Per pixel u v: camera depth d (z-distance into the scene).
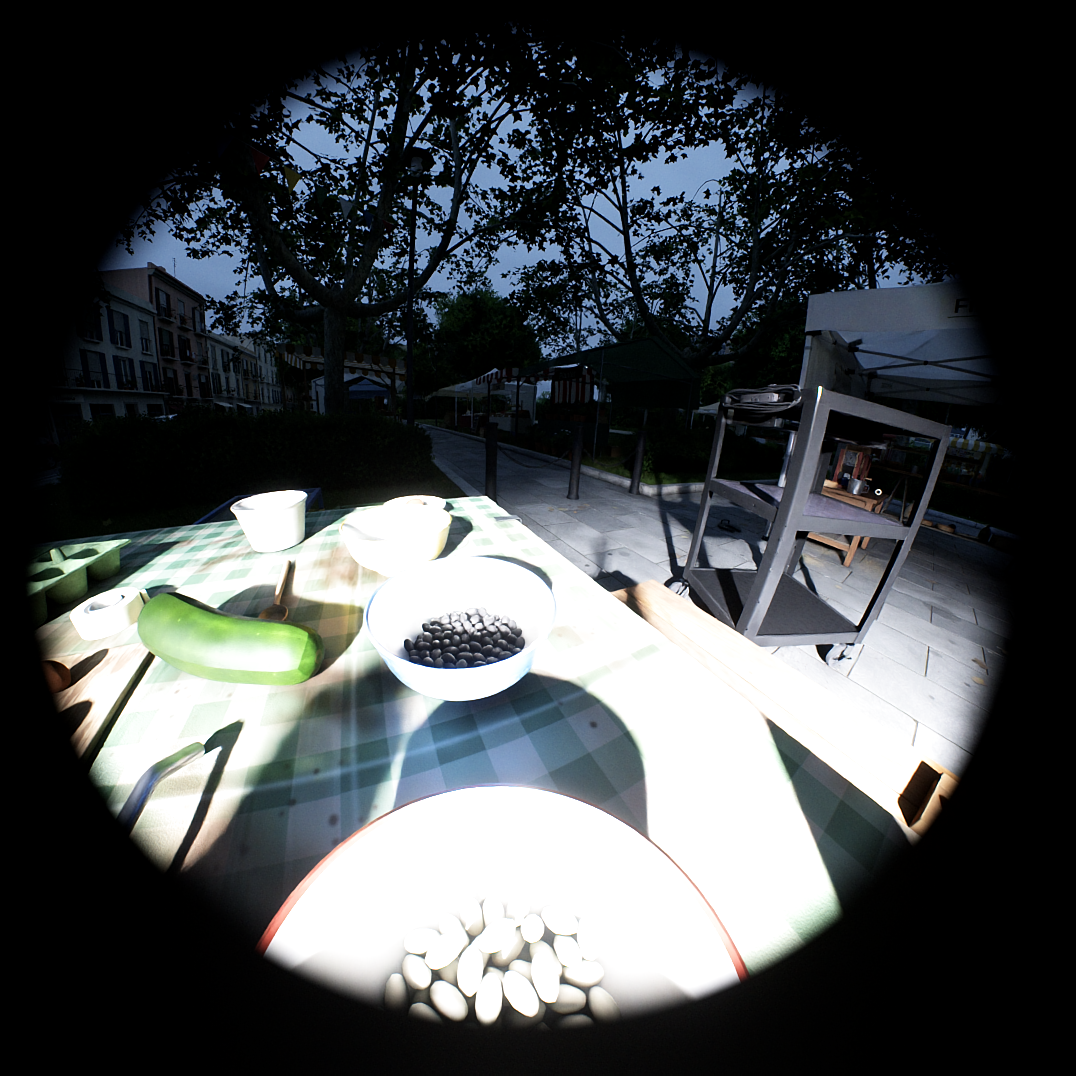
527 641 0.194
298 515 0.328
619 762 0.129
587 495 3.598
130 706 0.110
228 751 0.108
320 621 0.214
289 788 0.101
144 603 0.187
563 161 3.449
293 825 0.087
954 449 2.164
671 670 0.189
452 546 0.366
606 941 0.058
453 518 0.462
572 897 0.070
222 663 0.128
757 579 0.902
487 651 0.180
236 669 0.130
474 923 0.062
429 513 0.348
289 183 2.000
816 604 1.129
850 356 2.486
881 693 0.820
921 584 1.624
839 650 0.957
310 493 0.986
